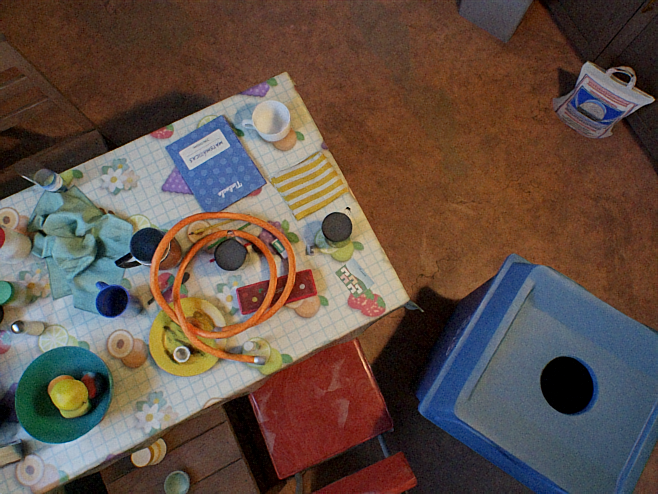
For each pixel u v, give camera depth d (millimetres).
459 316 1784
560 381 1842
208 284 1325
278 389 1568
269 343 1292
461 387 1197
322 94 2284
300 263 1338
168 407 1257
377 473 1234
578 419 1195
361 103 2274
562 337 1238
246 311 1286
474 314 1366
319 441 1531
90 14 2374
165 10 2380
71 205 1346
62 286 1323
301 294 1295
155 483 1506
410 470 1174
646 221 2150
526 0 2048
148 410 1256
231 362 1281
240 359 1258
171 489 1489
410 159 2214
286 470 1516
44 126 2248
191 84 2295
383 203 2168
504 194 2177
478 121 2254
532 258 2116
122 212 1369
